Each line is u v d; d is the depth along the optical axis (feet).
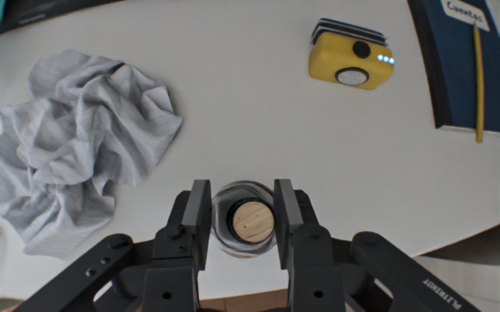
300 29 0.795
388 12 0.843
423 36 0.799
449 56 0.791
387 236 0.707
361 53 0.637
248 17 0.788
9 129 0.608
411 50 0.822
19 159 0.653
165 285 0.217
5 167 0.590
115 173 0.651
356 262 0.282
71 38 0.737
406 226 0.716
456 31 0.820
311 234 0.296
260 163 0.715
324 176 0.722
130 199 0.674
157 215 0.673
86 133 0.551
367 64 0.650
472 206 0.745
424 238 0.714
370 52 0.642
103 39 0.743
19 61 0.712
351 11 0.827
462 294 1.005
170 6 0.778
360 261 0.276
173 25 0.766
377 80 0.697
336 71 0.692
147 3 0.775
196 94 0.734
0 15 0.616
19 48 0.720
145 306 0.195
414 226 0.718
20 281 0.603
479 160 0.776
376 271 0.255
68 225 0.546
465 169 0.764
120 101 0.592
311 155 0.729
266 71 0.760
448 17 0.829
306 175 0.719
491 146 0.792
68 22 0.747
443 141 0.773
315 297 0.205
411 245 0.708
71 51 0.673
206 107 0.729
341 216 0.707
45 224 0.595
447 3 0.845
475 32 0.813
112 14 0.760
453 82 0.773
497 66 0.818
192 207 0.359
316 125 0.744
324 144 0.737
